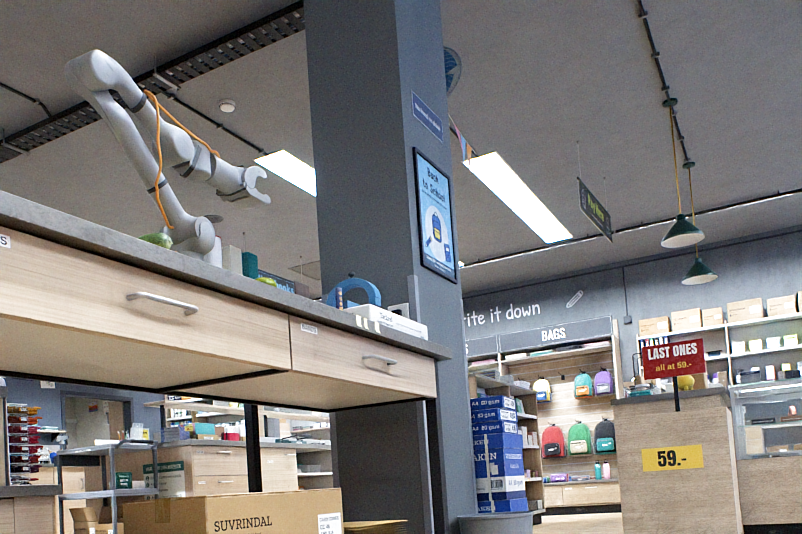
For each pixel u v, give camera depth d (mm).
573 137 5464
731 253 8136
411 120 2702
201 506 1498
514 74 4567
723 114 5262
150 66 4238
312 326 1773
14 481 3363
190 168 1599
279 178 5835
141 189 5872
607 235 6132
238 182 1731
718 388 4170
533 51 4336
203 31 3954
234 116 4849
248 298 1557
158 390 1876
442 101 2997
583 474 8845
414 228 2640
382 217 2668
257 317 1585
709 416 3696
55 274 1141
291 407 2397
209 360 1544
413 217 2641
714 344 8188
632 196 6703
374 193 2686
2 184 5623
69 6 3691
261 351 1586
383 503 2642
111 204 6123
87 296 1192
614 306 8746
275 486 6107
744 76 4768
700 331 8144
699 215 7323
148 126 1512
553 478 8610
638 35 4246
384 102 2673
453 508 2731
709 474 3690
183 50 4108
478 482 2969
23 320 1102
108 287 1231
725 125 5433
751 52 4497
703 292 8269
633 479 3870
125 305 1261
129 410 11294
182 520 1525
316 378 1877
